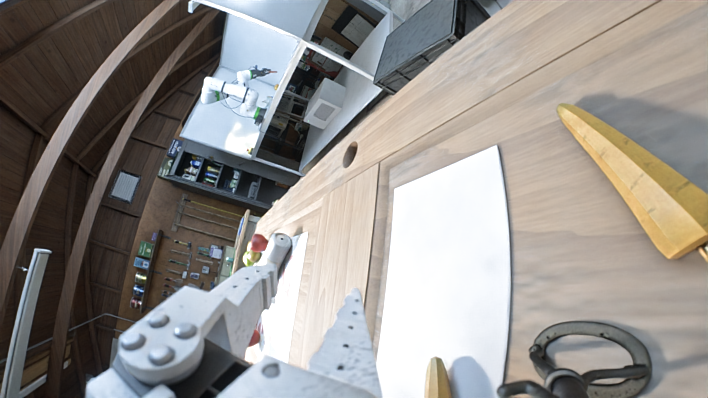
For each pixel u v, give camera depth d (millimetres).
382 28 1956
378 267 271
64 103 1504
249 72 2096
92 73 1658
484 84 188
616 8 79
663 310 52
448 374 147
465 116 207
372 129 373
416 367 175
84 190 2352
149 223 2872
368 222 306
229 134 2734
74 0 981
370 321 249
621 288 73
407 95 307
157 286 2721
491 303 141
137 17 1738
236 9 1031
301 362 352
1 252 652
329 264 369
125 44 1328
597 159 90
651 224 57
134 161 2977
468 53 215
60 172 1772
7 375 493
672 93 59
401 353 196
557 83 130
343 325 76
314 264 423
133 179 2928
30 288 709
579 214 105
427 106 261
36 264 762
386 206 297
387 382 195
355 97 2002
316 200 518
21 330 618
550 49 128
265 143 4171
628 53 80
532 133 147
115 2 1352
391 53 1139
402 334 205
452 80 231
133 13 1648
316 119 2449
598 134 87
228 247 2996
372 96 1679
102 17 1338
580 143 104
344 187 404
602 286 82
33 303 725
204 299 62
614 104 90
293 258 575
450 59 240
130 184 2900
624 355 60
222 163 3271
